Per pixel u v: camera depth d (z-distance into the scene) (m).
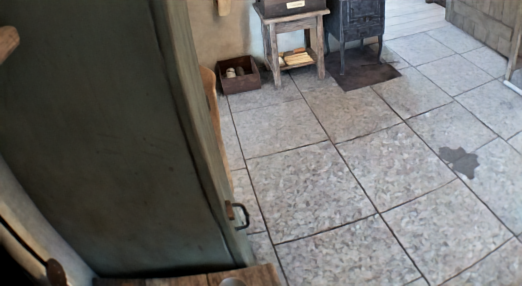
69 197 0.401
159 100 0.400
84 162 0.392
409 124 2.177
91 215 0.424
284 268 1.240
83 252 0.446
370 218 1.492
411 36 3.453
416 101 2.414
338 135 2.153
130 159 0.414
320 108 2.450
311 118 2.344
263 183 1.786
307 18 2.616
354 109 2.405
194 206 0.475
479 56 2.921
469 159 1.766
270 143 2.117
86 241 0.439
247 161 1.964
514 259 1.022
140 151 0.415
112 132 0.393
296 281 1.166
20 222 0.317
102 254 0.460
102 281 0.444
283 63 2.767
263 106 2.516
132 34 0.364
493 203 1.404
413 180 1.701
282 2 2.492
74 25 0.337
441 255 1.188
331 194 1.680
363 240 1.364
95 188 0.411
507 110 2.127
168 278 0.493
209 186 0.469
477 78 2.586
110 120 0.387
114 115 0.387
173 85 0.400
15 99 0.331
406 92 2.538
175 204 0.463
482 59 2.863
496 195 1.450
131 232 0.459
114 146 0.400
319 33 2.678
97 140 0.389
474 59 2.882
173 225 0.478
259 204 1.639
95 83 0.366
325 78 2.834
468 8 3.289
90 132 0.382
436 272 1.102
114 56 0.365
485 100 2.291
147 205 0.449
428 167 1.777
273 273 0.527
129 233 0.459
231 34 2.895
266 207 1.614
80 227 0.425
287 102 2.545
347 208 1.575
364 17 2.694
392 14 4.050
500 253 1.089
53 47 0.334
